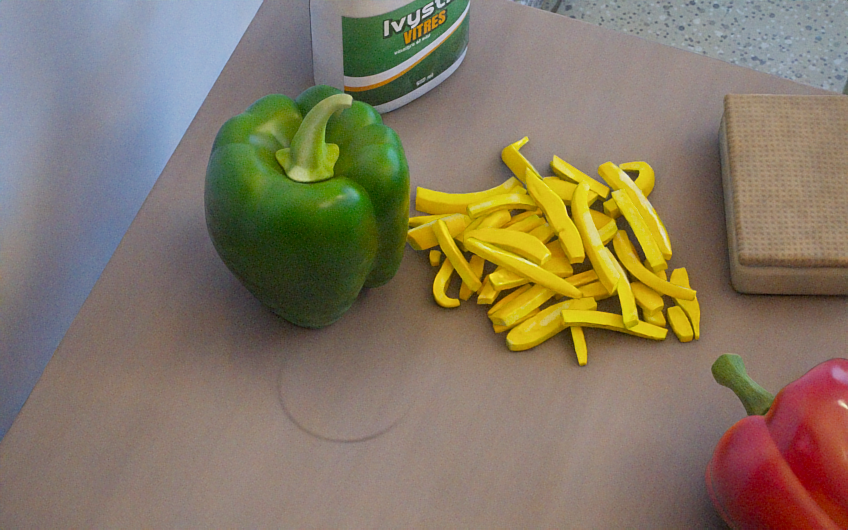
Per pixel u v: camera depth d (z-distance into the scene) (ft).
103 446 2.967
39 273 3.534
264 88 3.377
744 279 3.100
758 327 3.106
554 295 3.129
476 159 3.293
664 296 3.138
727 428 2.999
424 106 3.358
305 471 2.947
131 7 3.572
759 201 3.120
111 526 2.890
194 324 3.096
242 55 3.419
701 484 2.943
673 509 2.918
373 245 2.929
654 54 3.433
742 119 3.216
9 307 3.454
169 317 3.103
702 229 3.216
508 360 3.065
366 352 3.070
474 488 2.934
